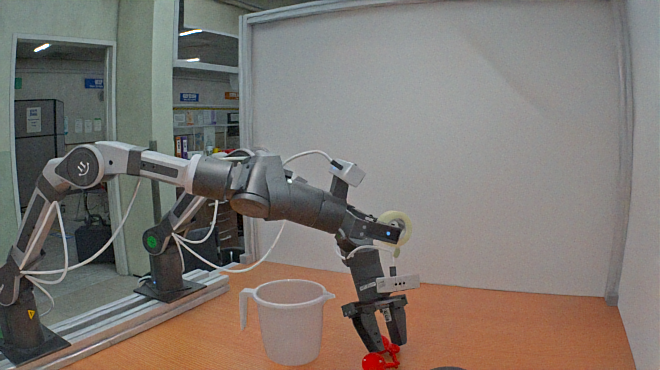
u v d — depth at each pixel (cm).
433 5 101.9
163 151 343.1
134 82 334.2
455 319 89.3
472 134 102.4
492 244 103.4
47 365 61.1
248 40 126.1
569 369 63.2
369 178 116.0
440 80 104.1
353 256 79.3
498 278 103.6
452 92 103.2
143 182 342.1
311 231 126.0
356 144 116.4
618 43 80.2
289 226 129.1
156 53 326.0
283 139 126.2
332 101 117.8
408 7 104.8
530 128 95.8
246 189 59.0
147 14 320.5
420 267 112.7
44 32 270.4
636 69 74.5
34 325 61.4
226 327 87.8
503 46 95.8
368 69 112.0
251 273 123.0
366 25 110.5
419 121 107.9
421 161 109.1
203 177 58.7
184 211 90.1
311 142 122.3
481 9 96.7
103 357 70.3
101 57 871.8
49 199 57.3
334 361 74.3
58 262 390.0
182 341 80.2
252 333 85.4
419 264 112.7
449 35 101.3
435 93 105.1
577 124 90.4
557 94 91.6
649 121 66.6
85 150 55.2
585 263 92.9
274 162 61.9
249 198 58.3
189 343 79.6
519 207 99.3
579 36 86.8
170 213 91.2
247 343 80.9
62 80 819.6
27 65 728.4
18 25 246.8
